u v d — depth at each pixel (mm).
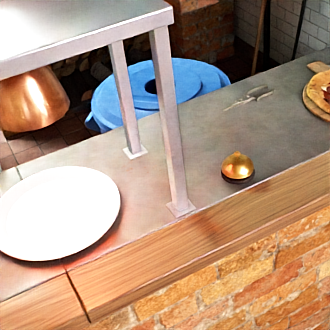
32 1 1054
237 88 1698
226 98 1660
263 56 3422
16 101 1032
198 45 3636
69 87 3647
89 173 1419
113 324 1244
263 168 1384
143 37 3856
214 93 1690
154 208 1311
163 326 1349
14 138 3302
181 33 3534
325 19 2891
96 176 1407
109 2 1008
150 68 2270
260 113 1578
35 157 3125
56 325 1077
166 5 969
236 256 1332
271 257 1411
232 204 1293
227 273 1353
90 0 1026
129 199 1346
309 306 1667
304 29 3088
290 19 3172
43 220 1309
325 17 2885
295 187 1316
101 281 1152
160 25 975
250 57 3753
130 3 994
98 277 1162
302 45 3162
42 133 3312
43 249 1234
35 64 900
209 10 3521
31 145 3226
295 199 1284
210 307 1406
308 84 1620
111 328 1248
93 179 1404
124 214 1306
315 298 1659
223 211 1278
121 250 1216
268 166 1388
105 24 933
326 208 1416
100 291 1132
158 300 1273
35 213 1332
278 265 1451
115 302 1118
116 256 1203
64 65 3733
